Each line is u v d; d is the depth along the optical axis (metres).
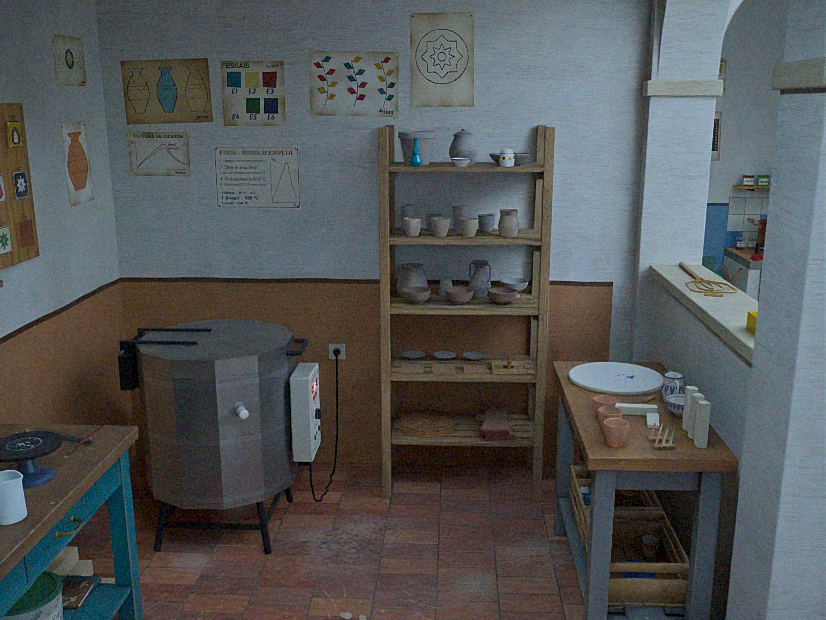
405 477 4.219
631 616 2.754
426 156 3.715
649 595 2.800
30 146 3.299
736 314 3.013
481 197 4.009
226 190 4.056
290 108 3.950
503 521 3.771
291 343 3.551
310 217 4.074
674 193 3.881
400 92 3.907
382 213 3.650
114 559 2.907
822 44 1.998
